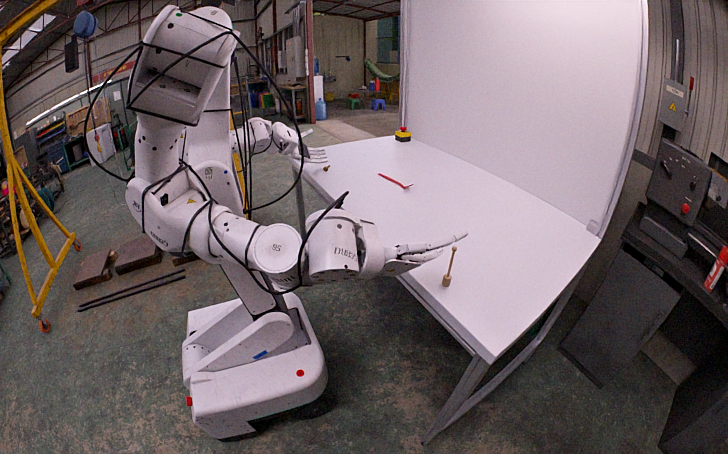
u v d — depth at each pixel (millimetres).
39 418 474
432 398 1101
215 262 635
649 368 887
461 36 1076
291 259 388
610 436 675
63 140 4225
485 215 887
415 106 1540
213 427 746
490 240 768
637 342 734
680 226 622
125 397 910
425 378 1196
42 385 675
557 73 754
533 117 921
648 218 768
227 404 729
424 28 1251
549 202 965
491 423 949
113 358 1087
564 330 1321
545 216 883
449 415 666
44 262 1676
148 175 375
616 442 629
